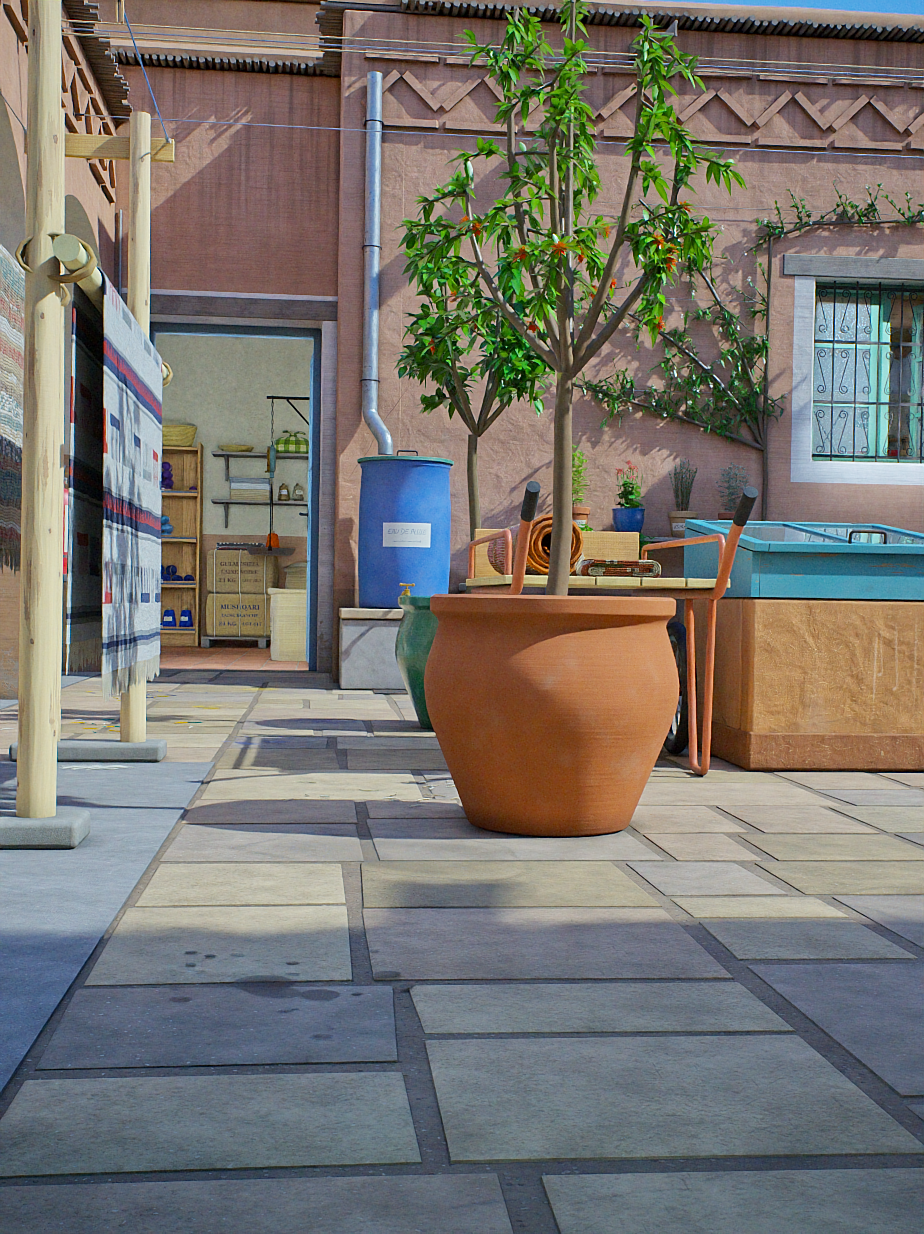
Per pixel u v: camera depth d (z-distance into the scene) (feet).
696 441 26.072
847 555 13.170
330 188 28.585
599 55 25.794
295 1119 4.199
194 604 43.079
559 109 8.938
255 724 16.970
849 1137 4.142
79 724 16.628
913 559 13.235
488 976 5.823
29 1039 4.906
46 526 8.637
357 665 23.509
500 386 17.370
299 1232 3.458
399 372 17.458
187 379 43.014
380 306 25.440
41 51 8.590
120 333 9.927
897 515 26.483
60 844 8.495
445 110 25.477
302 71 28.414
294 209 28.515
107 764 12.766
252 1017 5.204
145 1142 4.010
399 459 23.717
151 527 11.683
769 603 13.100
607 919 6.905
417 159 25.482
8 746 14.144
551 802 9.138
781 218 26.179
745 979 5.897
